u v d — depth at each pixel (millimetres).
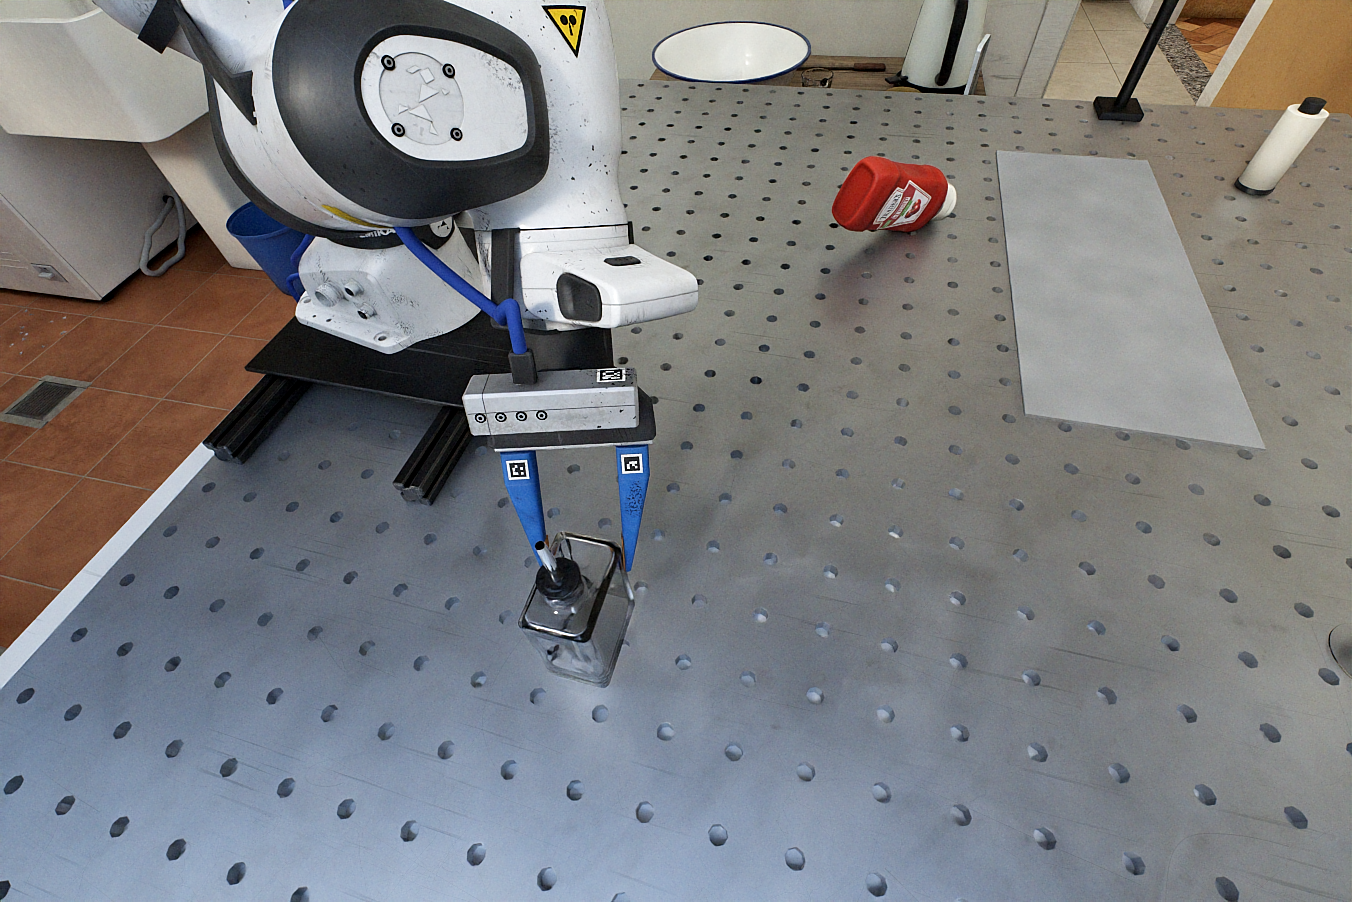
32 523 1602
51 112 1648
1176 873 367
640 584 514
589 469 585
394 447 617
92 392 1909
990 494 541
